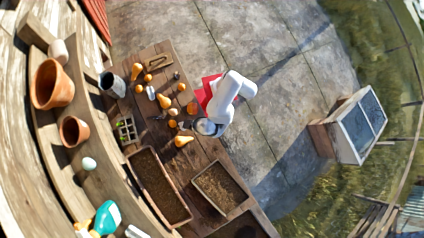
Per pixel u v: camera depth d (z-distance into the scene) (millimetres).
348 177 2752
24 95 150
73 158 313
